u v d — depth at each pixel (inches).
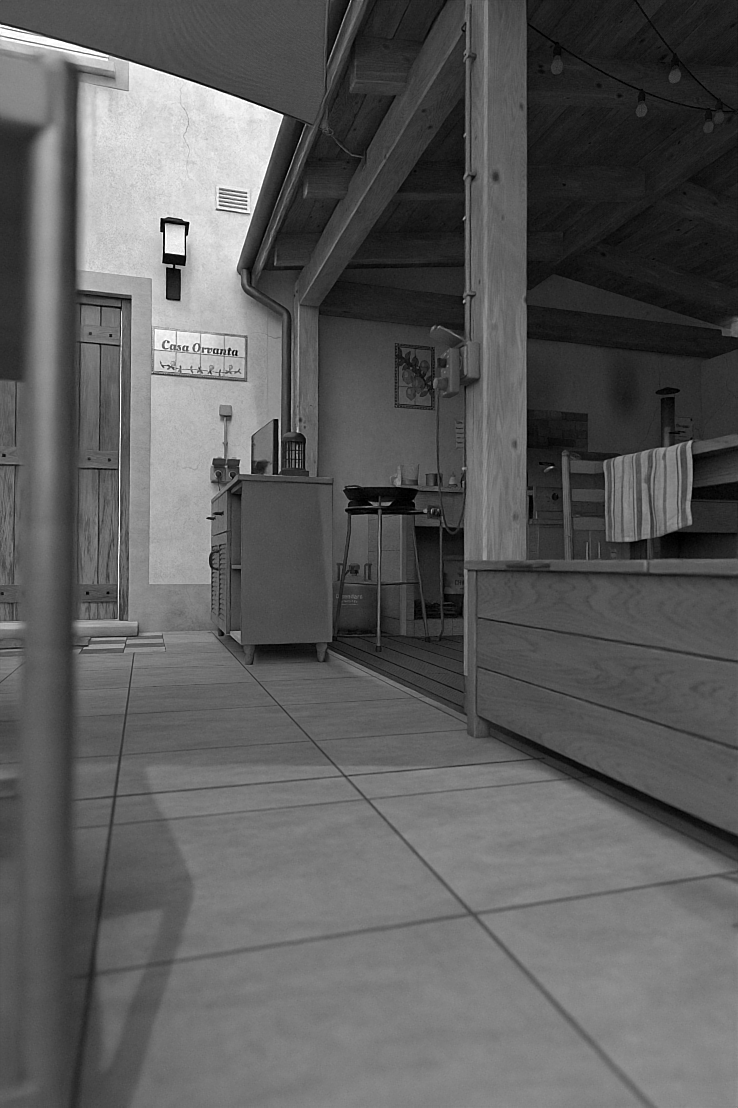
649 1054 25.14
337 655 131.97
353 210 129.99
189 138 177.98
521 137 80.36
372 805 50.72
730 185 157.29
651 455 75.58
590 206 171.45
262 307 182.93
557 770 59.49
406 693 94.08
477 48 81.02
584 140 139.62
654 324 209.09
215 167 179.82
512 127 80.03
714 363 219.48
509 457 79.34
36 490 15.92
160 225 170.41
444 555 192.14
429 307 187.57
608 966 30.61
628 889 37.85
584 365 211.76
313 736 70.68
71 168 16.37
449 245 175.01
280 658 127.52
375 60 102.09
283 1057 24.90
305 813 49.05
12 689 95.66
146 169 174.76
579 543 179.49
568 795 53.10
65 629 16.18
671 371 221.22
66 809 16.20
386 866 40.57
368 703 87.31
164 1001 28.04
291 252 163.04
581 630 53.37
